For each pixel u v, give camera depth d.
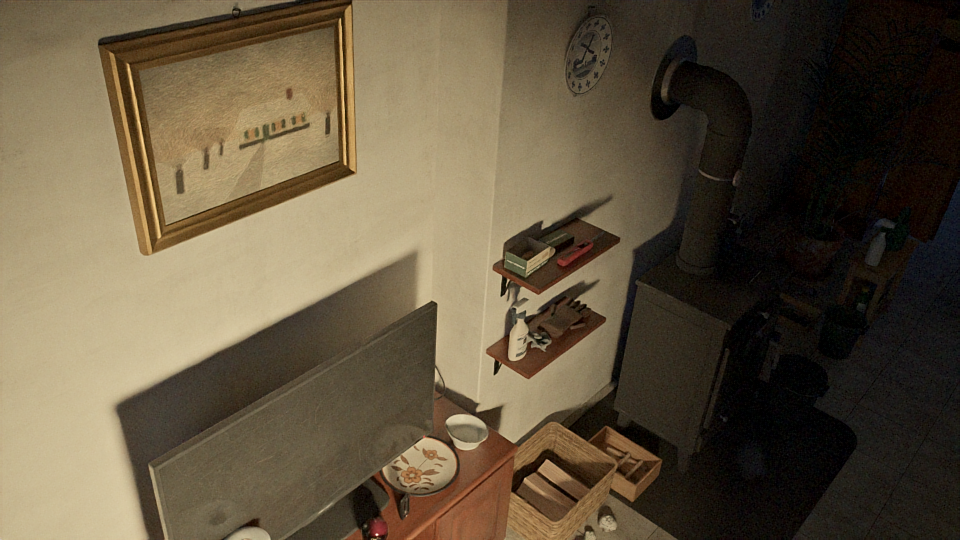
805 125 5.208
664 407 3.270
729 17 3.139
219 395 2.217
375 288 2.543
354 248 2.392
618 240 2.739
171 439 2.149
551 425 3.429
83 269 1.756
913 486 3.415
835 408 3.792
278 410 2.035
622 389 3.397
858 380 3.975
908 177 4.851
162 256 1.895
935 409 3.832
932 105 4.629
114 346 1.896
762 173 4.949
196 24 1.726
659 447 3.498
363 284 2.491
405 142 2.375
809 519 3.230
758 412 3.725
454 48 2.283
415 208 2.534
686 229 3.128
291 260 2.216
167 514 1.888
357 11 2.042
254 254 2.107
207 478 1.939
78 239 1.720
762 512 3.236
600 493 3.117
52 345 1.774
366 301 2.535
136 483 2.119
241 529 2.097
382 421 2.412
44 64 1.527
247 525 2.126
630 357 3.297
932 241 5.187
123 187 1.749
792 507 3.267
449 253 2.641
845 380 3.968
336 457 2.307
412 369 2.421
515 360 2.688
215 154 1.864
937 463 3.537
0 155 1.533
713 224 3.042
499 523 2.859
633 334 3.239
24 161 1.571
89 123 1.637
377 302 2.579
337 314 2.455
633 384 3.338
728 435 3.587
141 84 1.661
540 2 2.200
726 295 3.052
